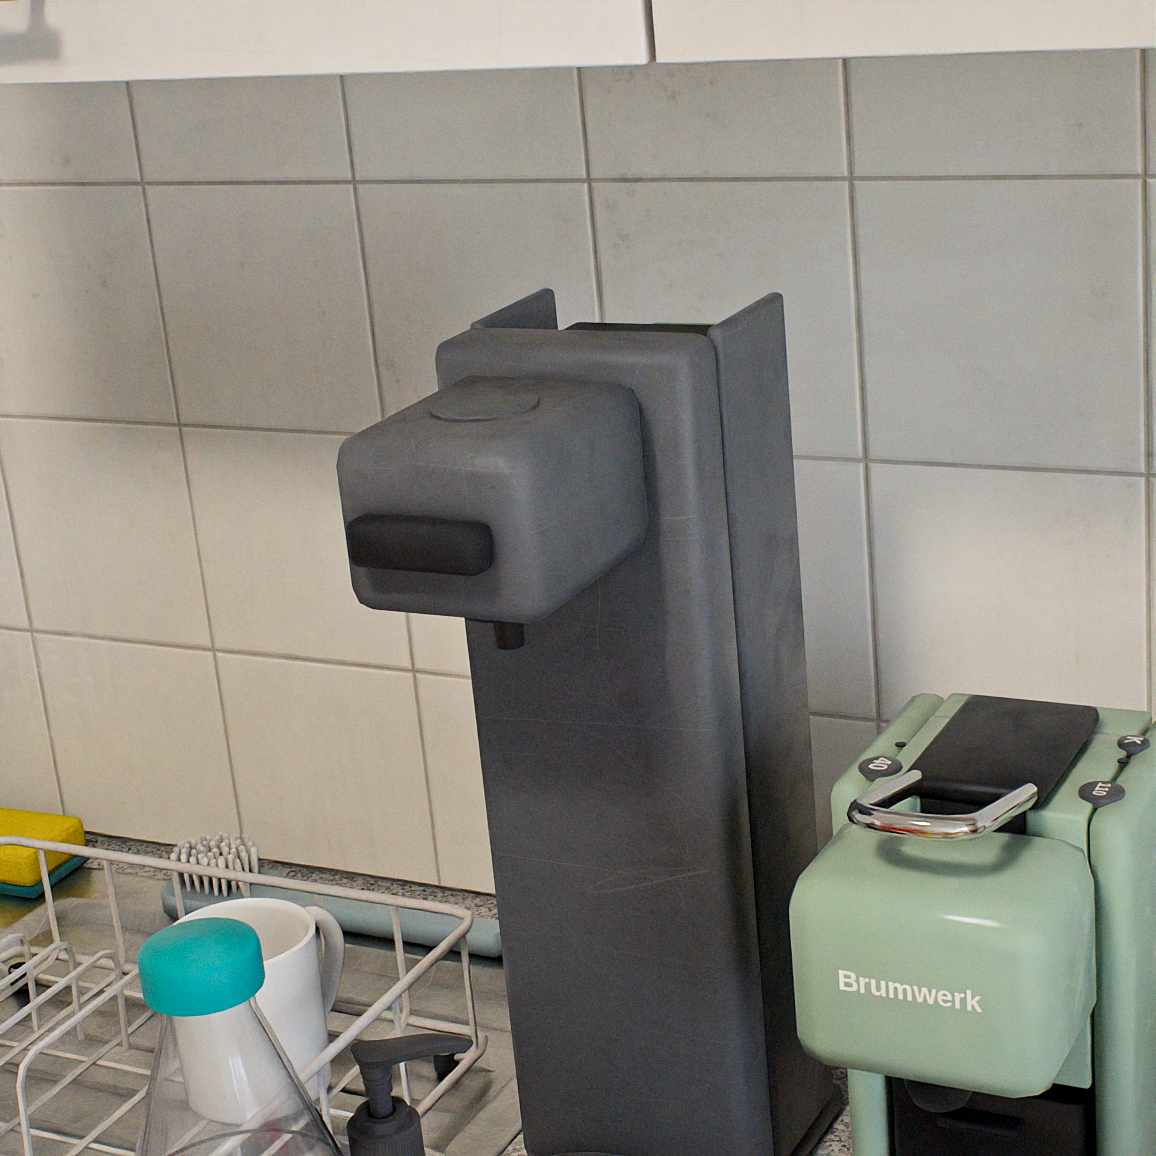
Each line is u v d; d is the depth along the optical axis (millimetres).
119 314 1418
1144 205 1109
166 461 1440
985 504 1199
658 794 1020
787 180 1189
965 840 871
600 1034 1080
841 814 978
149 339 1414
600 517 920
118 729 1535
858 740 1280
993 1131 984
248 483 1416
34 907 1483
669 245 1232
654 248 1236
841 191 1177
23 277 1443
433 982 1361
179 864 1332
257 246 1354
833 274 1194
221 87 1328
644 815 1027
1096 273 1131
